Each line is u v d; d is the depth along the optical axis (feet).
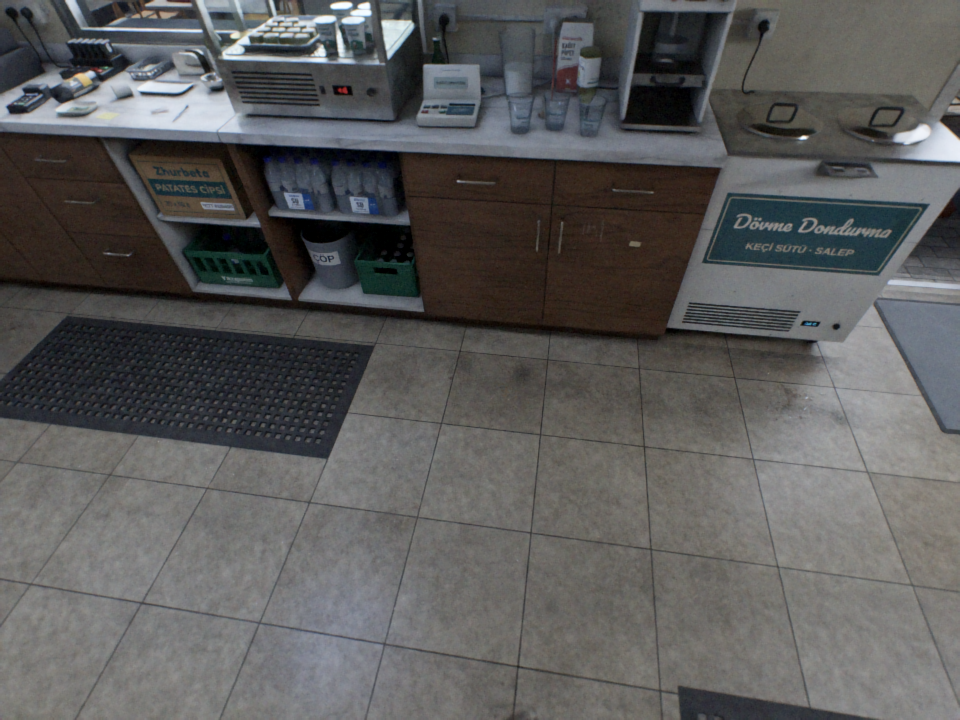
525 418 6.590
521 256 6.418
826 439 6.274
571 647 4.800
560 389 6.900
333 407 6.781
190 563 5.418
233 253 7.454
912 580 5.136
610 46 6.186
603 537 5.507
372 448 6.335
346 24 5.186
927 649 4.723
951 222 9.329
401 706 4.517
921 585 5.102
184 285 7.801
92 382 7.133
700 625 4.902
